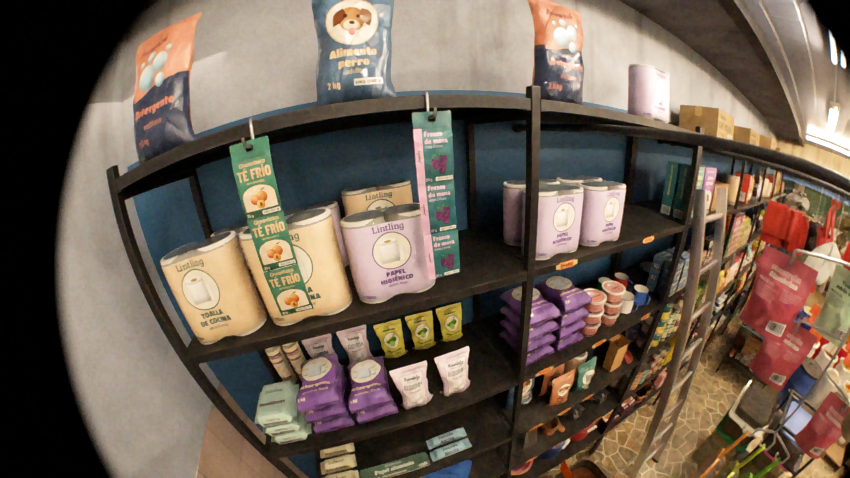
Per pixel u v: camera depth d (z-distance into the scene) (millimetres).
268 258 407
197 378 426
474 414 1253
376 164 822
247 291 483
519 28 794
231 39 436
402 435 1141
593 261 1486
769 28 494
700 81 1331
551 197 694
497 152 982
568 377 1201
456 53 762
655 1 769
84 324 185
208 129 524
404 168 867
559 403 1262
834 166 1998
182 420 503
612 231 867
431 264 557
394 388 905
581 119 1045
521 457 1397
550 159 1091
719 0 462
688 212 1029
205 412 649
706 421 2064
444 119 448
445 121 450
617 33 945
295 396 697
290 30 517
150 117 228
